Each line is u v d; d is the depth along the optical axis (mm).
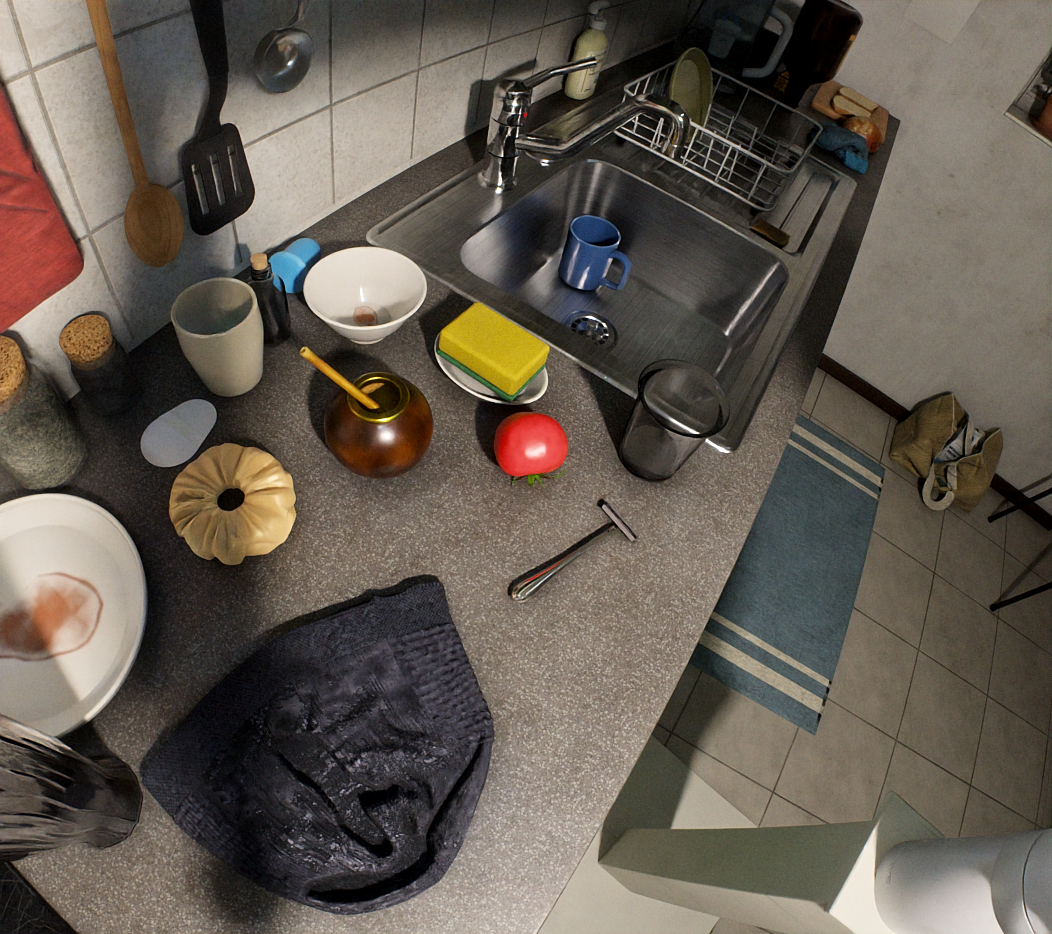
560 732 441
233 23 423
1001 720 1514
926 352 1872
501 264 843
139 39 360
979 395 1852
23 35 283
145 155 432
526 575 505
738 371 694
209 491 457
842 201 1013
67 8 297
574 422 602
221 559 440
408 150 766
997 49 1170
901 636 1605
